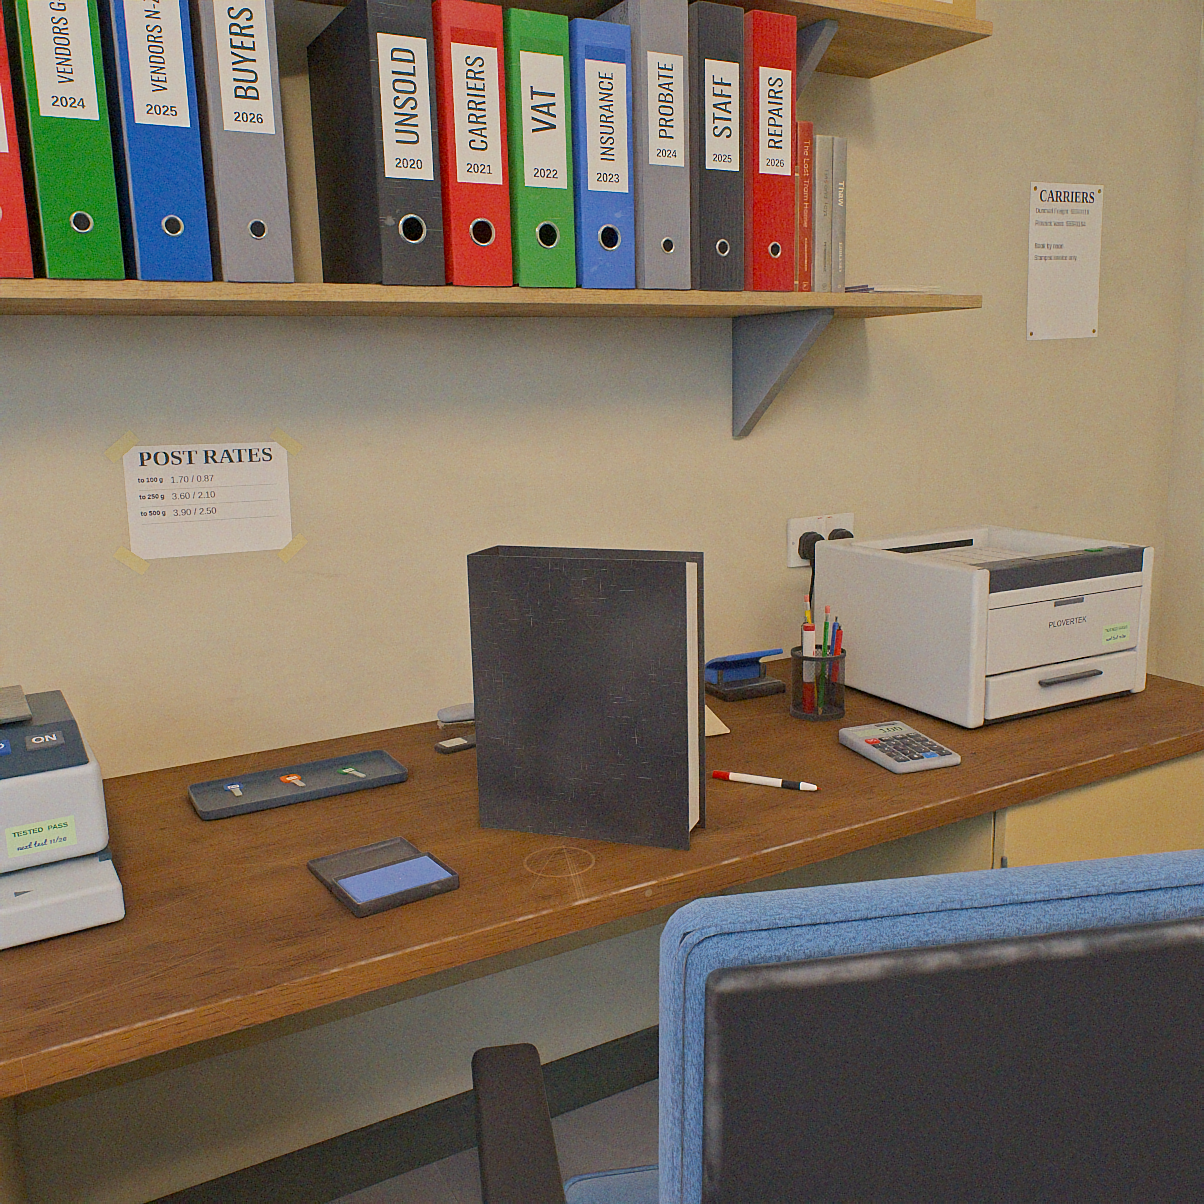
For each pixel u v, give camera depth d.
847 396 2.010
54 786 1.081
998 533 1.931
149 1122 1.595
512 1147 0.855
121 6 1.125
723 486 1.909
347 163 1.361
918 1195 0.598
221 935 1.053
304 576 1.582
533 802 1.264
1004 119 2.091
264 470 1.532
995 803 1.380
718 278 1.517
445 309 1.466
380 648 1.654
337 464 1.581
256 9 1.186
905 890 0.590
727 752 1.528
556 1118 1.921
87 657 1.460
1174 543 2.500
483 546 1.709
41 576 1.419
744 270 1.561
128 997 0.950
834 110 1.900
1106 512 2.406
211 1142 1.645
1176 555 2.499
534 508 1.741
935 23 1.636
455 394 1.650
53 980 0.980
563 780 1.246
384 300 1.306
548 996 1.896
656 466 1.838
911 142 1.992
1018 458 2.249
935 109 2.007
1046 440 2.280
